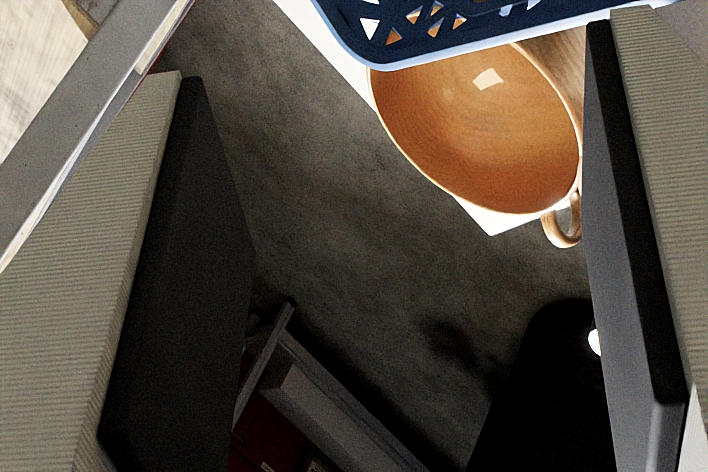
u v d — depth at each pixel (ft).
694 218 0.186
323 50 1.888
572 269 7.377
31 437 0.184
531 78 1.545
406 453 11.795
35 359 0.197
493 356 9.304
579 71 1.264
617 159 0.206
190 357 0.232
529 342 7.889
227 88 8.352
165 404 0.213
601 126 0.220
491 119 1.605
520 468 7.052
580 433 6.868
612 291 0.219
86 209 0.226
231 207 0.278
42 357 0.197
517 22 0.996
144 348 0.202
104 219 0.222
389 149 7.592
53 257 0.217
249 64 7.843
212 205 0.259
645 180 0.199
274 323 11.119
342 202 8.711
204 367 0.243
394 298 9.606
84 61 1.815
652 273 0.185
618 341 0.214
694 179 0.193
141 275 0.213
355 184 8.326
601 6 0.904
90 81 1.815
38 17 1.965
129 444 0.191
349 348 11.360
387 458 11.894
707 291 0.174
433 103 1.604
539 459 6.886
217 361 0.254
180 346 0.225
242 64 7.906
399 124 1.563
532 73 1.539
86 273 0.211
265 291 11.542
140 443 0.197
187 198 0.238
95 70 1.824
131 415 0.193
